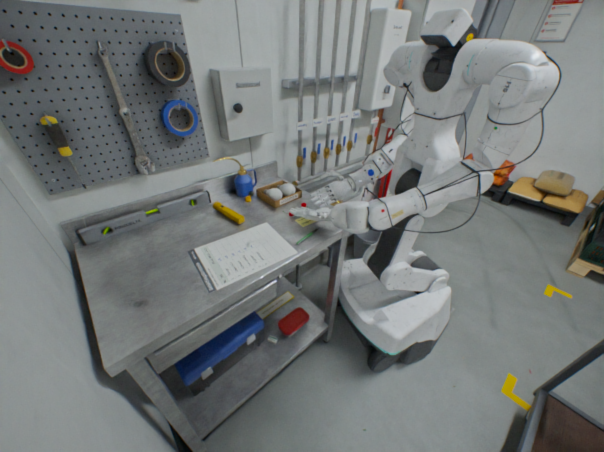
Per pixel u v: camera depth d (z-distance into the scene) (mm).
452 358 1457
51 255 666
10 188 617
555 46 2449
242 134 1015
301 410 1238
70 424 368
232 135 988
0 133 650
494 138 684
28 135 668
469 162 784
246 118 995
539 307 1756
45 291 513
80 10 631
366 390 1315
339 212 833
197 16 806
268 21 955
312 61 1160
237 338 1135
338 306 1732
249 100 970
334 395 1293
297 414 1225
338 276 1173
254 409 1239
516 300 1800
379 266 1216
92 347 622
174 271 753
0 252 416
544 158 2800
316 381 1345
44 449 293
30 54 611
